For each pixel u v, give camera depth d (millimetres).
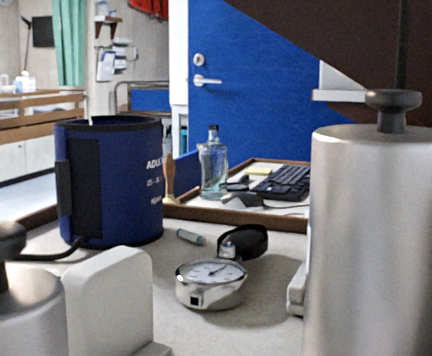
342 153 278
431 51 585
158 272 509
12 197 4362
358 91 1752
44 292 201
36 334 188
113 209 559
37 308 190
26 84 4512
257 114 2386
